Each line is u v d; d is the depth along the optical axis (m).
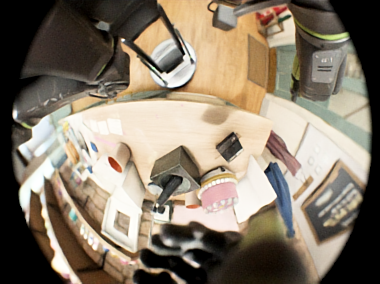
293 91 0.058
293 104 0.445
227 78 0.925
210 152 0.289
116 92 0.129
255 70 0.815
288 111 0.534
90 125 0.203
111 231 0.129
